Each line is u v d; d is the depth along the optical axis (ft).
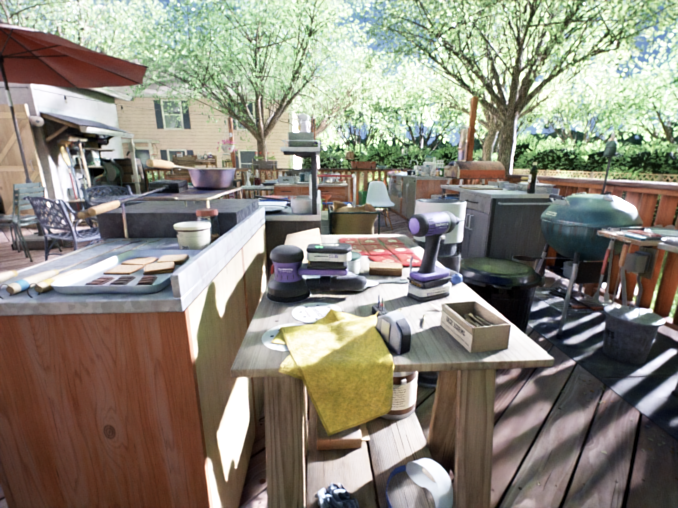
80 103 22.719
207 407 2.769
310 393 2.120
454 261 5.661
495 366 2.201
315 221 6.024
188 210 4.231
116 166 24.853
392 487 3.164
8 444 2.532
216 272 3.059
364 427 3.865
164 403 2.525
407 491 3.126
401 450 3.572
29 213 20.267
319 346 2.318
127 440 2.589
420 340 2.439
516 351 2.301
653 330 6.561
